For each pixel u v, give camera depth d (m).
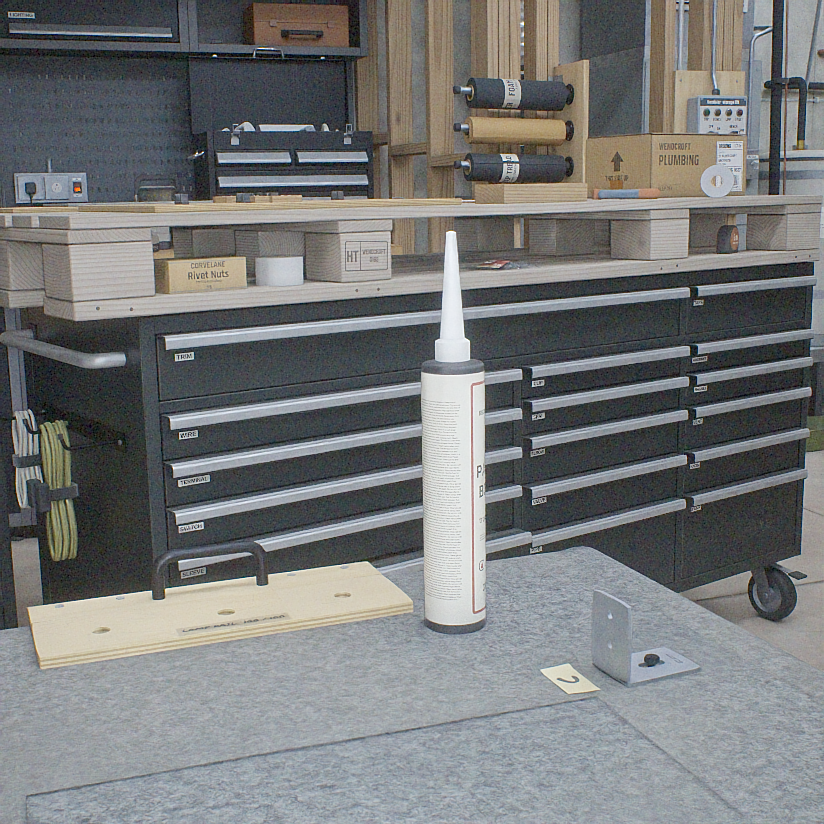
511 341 2.435
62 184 4.264
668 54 3.724
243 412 2.047
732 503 2.946
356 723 0.780
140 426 1.991
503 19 3.513
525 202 2.391
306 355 2.146
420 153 4.163
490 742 0.738
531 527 2.544
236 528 2.109
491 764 0.710
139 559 2.073
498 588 1.038
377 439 2.227
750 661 0.869
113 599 1.000
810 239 2.947
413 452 2.323
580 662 0.873
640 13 4.496
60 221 1.857
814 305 5.025
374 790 0.682
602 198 2.683
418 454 2.331
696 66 3.804
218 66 4.255
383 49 4.725
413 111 4.812
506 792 0.676
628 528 2.730
